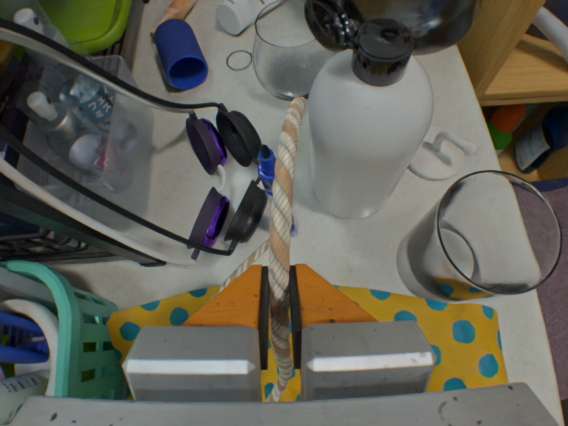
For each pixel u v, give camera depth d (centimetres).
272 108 32.3
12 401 16.3
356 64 14.7
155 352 5.6
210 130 28.2
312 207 28.4
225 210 26.1
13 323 18.3
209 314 7.5
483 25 31.5
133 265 28.2
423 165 27.9
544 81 35.8
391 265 26.2
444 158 27.8
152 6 39.5
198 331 6.2
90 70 17.5
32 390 18.1
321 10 13.7
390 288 25.6
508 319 23.9
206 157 30.6
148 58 36.3
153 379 5.5
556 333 50.4
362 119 15.6
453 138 25.2
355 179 19.9
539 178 68.4
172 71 33.8
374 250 26.7
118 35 25.8
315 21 12.3
